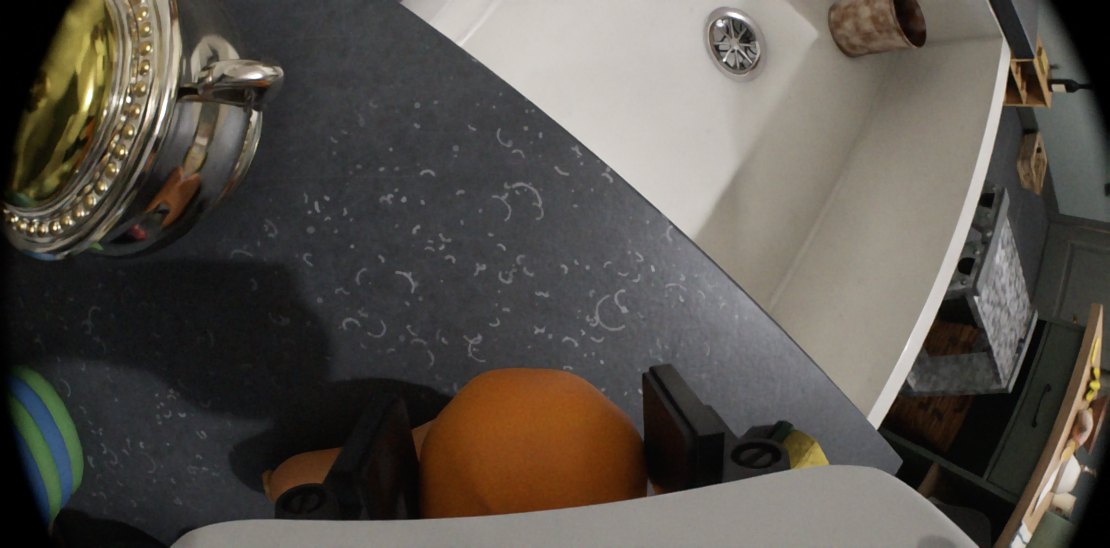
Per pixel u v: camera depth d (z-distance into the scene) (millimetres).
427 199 192
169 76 79
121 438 160
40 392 132
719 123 480
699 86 466
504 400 110
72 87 57
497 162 197
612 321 227
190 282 164
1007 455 970
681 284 235
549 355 220
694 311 240
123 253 108
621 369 233
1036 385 981
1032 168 1826
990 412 1508
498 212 202
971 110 403
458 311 204
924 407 1366
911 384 940
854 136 547
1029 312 747
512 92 194
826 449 300
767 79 490
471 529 50
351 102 174
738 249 515
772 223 524
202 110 103
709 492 53
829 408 291
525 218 206
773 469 77
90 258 144
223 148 117
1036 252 2247
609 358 230
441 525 51
